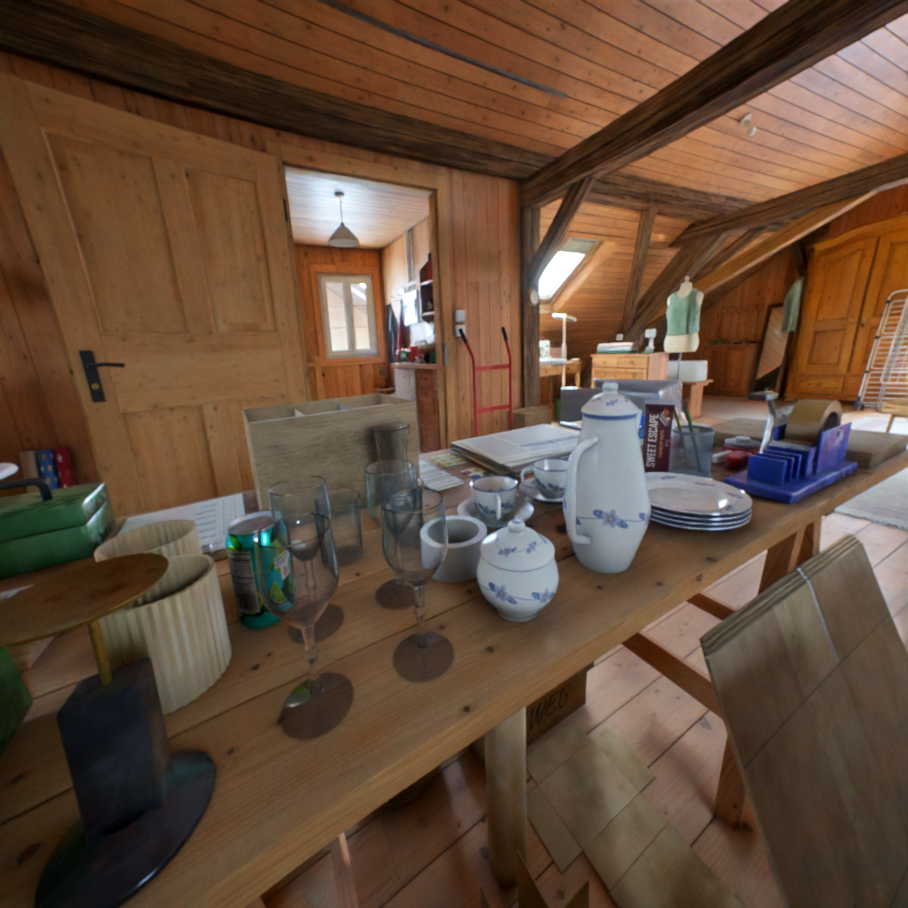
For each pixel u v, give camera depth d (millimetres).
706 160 3773
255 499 880
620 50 2594
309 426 712
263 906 384
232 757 319
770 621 759
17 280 1791
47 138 1657
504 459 968
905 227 4850
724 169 3982
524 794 826
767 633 747
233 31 1913
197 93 1954
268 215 2148
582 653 411
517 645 415
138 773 264
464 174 2782
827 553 949
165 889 250
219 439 2148
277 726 341
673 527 647
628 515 492
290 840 268
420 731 329
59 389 1903
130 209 1813
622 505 492
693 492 710
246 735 336
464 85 2431
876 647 911
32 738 356
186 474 2078
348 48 2092
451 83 2396
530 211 3072
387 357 5863
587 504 509
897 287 4928
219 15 1859
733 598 1705
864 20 1521
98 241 1764
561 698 1179
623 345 5102
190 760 309
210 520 766
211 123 2029
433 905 838
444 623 454
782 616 780
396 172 2521
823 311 5466
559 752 1107
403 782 312
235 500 866
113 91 1850
